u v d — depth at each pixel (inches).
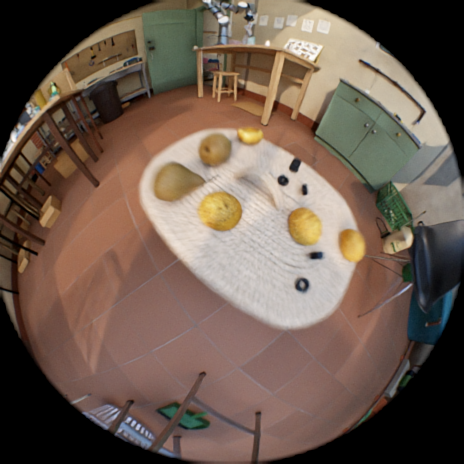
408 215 27.86
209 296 22.67
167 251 25.33
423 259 9.53
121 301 20.25
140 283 22.32
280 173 12.11
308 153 41.70
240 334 20.11
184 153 12.50
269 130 45.68
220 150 9.83
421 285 6.71
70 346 10.98
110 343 15.69
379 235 30.37
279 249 9.15
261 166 12.24
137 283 22.24
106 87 31.23
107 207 28.28
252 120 48.55
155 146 38.28
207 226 9.51
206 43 53.21
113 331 17.15
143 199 10.11
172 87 74.13
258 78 49.99
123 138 41.88
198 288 23.10
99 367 11.58
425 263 9.05
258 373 16.57
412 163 17.95
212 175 11.40
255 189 11.08
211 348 18.69
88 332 15.19
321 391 12.46
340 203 11.41
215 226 8.78
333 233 9.95
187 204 10.11
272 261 8.82
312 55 19.47
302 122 53.81
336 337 18.99
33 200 16.80
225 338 19.68
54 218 24.29
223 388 14.81
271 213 10.26
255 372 16.69
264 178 9.11
